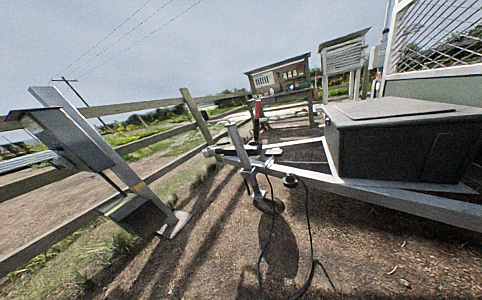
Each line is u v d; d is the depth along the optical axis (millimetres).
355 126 385
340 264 570
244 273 607
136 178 757
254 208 948
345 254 598
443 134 327
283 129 2686
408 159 389
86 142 535
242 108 2774
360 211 768
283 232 745
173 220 931
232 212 954
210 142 1707
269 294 528
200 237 822
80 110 797
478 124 300
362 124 379
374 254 576
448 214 336
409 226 648
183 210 1077
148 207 718
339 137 427
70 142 500
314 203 883
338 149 452
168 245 816
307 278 542
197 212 1025
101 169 567
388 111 415
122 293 632
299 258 619
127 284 663
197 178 1436
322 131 2123
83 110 808
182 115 15106
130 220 645
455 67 409
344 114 511
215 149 990
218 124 5056
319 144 898
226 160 926
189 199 1194
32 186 642
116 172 693
